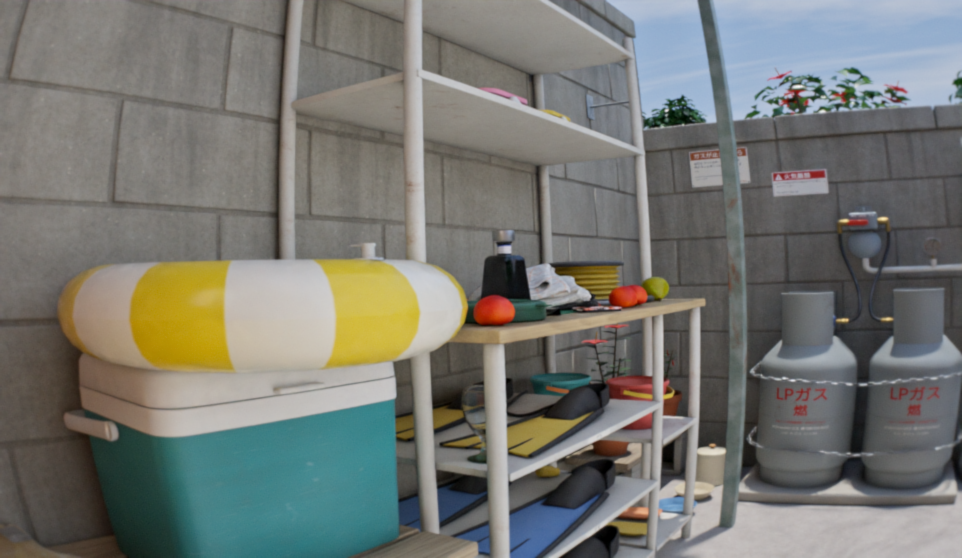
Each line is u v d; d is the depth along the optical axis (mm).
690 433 1663
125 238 936
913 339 1724
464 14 1437
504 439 928
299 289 611
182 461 650
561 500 1268
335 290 626
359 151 1364
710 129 2388
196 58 1041
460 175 1640
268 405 745
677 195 2477
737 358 1714
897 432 1688
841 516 1632
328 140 1294
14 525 672
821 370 1844
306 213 1249
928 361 1658
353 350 639
